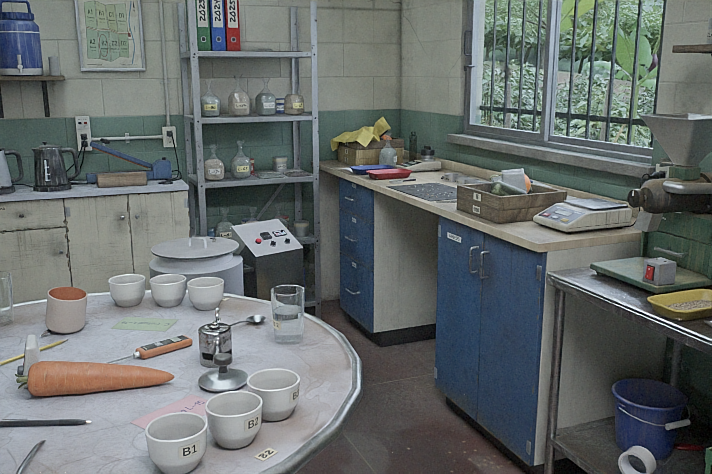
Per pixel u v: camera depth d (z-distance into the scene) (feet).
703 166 7.913
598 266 7.224
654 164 8.568
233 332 5.024
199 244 11.060
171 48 12.871
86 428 3.689
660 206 6.747
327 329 5.076
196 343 4.825
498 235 8.212
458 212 9.159
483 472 8.599
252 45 13.409
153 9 12.615
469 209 9.040
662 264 6.499
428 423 9.787
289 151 14.131
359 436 9.446
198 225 13.754
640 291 6.767
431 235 12.348
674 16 8.094
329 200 14.505
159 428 3.374
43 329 5.092
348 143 13.561
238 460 3.384
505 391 8.496
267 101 12.723
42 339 4.904
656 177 8.214
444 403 10.369
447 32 12.780
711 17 7.642
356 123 14.544
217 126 13.485
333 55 14.051
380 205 11.848
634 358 8.435
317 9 13.732
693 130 6.507
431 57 13.407
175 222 12.298
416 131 14.249
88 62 12.365
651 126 6.937
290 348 4.734
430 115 13.649
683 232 7.084
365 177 12.106
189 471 3.273
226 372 4.174
